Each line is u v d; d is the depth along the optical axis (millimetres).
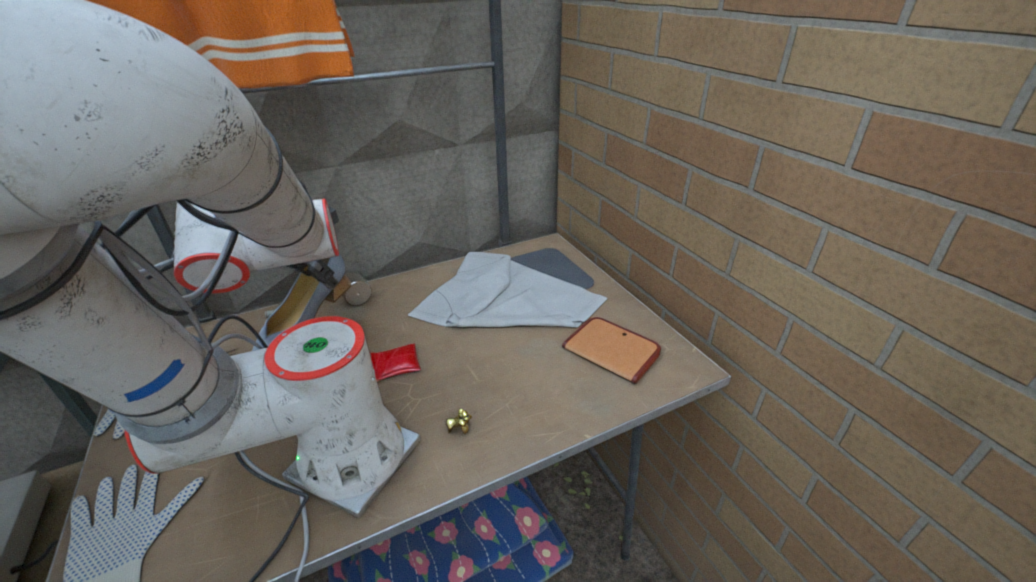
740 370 862
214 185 292
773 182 700
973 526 579
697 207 851
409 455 719
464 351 910
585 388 825
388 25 963
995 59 453
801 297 709
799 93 631
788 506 844
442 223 1229
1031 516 523
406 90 1021
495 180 1237
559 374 855
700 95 779
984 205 489
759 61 670
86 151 223
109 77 223
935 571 637
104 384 390
